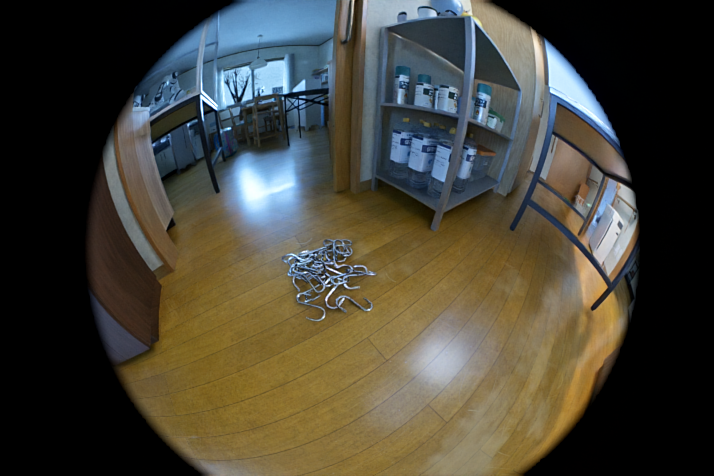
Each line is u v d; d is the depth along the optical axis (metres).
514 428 0.156
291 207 0.812
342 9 0.229
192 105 0.596
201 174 1.442
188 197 1.001
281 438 0.199
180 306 0.384
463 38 0.261
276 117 2.407
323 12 0.844
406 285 0.523
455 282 0.531
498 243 0.685
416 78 0.633
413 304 0.477
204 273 0.501
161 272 0.431
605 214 0.480
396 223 0.742
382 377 0.335
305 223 0.723
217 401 0.220
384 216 0.775
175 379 0.203
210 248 0.595
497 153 1.012
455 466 0.129
